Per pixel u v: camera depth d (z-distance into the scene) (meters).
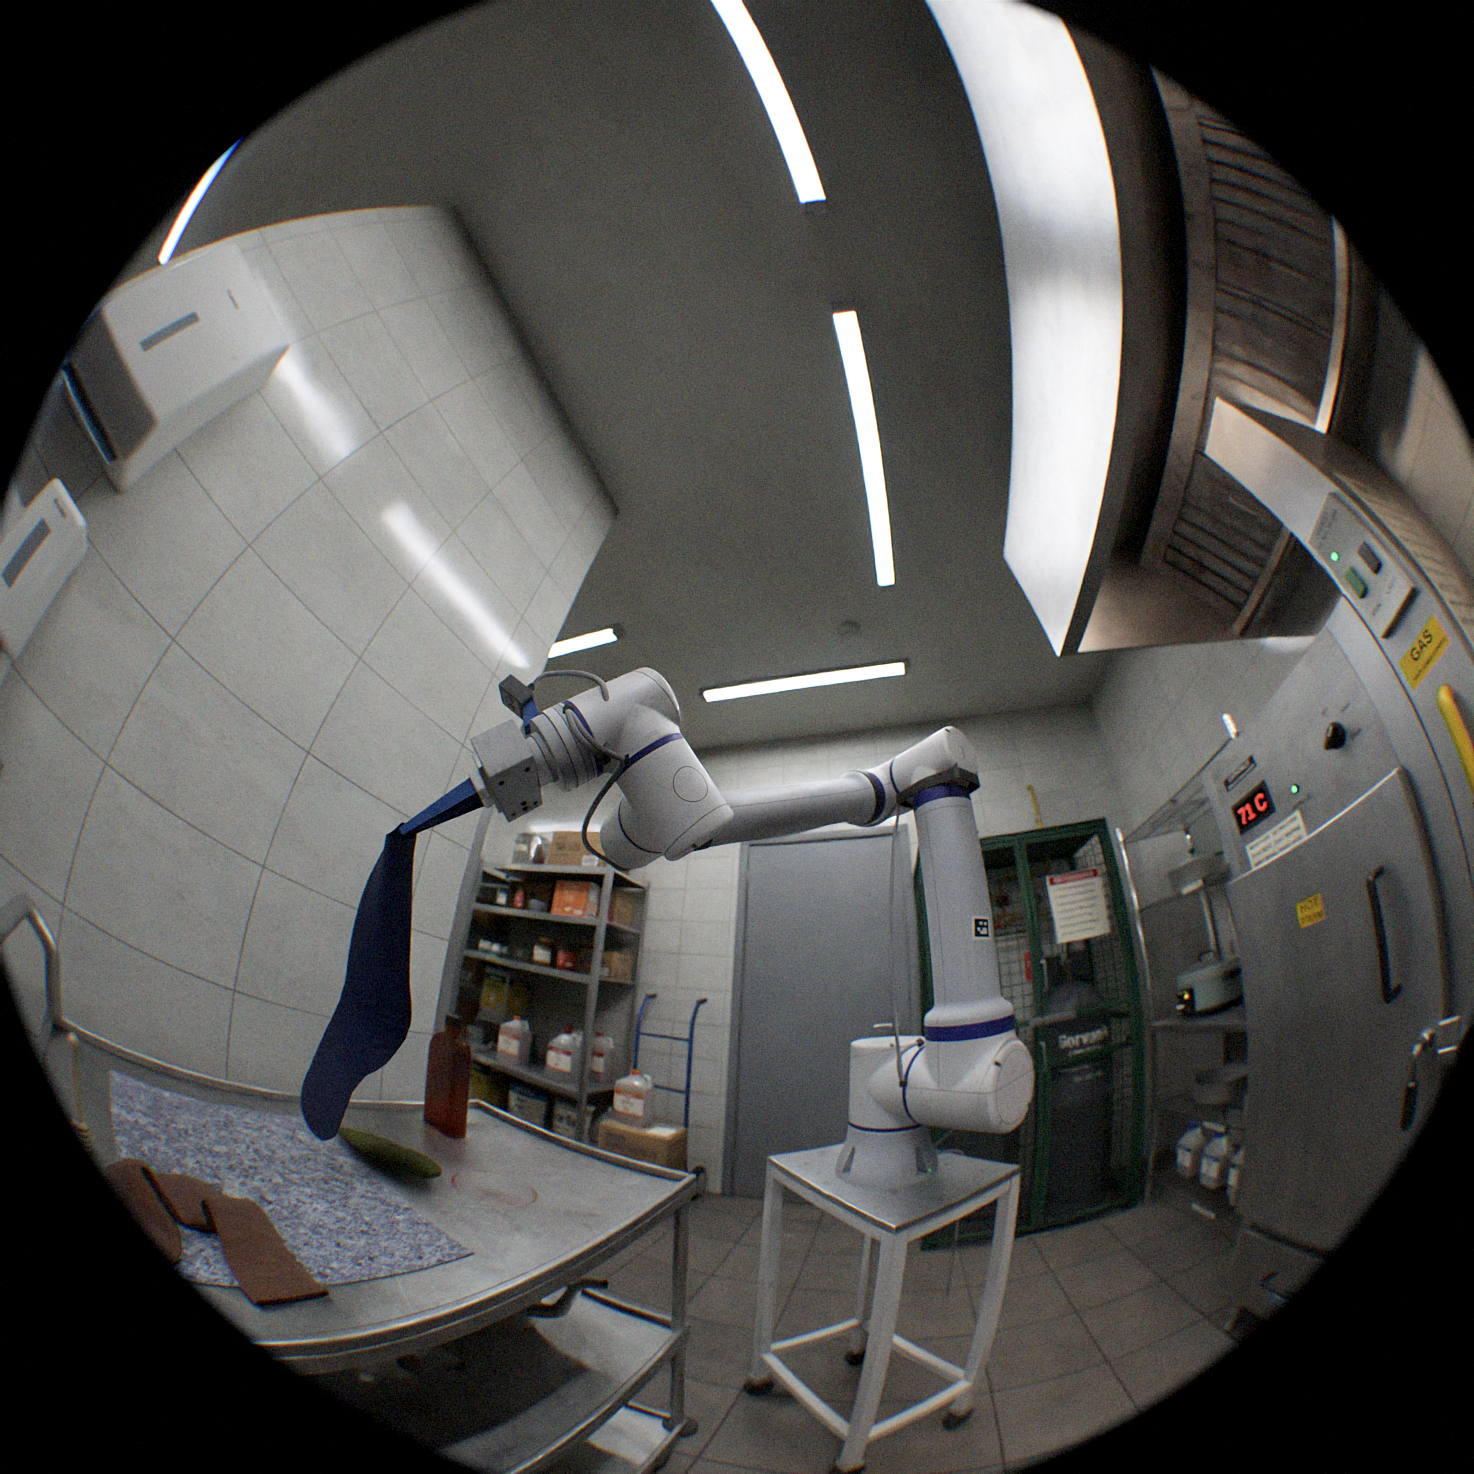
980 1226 0.882
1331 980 0.211
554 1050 1.831
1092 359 0.481
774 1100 1.768
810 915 2.284
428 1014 0.599
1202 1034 0.999
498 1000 2.171
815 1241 1.034
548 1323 0.214
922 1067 0.569
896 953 2.037
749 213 0.672
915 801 0.809
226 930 0.286
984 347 0.946
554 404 1.162
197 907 0.249
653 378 1.148
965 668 2.273
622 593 1.969
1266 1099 0.248
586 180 0.529
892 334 0.975
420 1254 0.129
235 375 0.183
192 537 0.247
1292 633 0.681
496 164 0.395
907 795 0.830
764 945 2.260
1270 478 0.325
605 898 2.171
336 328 0.373
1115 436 0.535
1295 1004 0.282
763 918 2.348
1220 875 0.907
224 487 0.281
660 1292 0.655
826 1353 0.369
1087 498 0.709
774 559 1.790
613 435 1.322
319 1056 0.222
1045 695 2.404
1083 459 0.669
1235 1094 0.528
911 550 1.691
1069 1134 0.996
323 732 0.515
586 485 1.370
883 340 0.998
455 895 0.746
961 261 0.716
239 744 0.361
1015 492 1.087
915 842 2.329
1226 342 0.360
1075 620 0.944
